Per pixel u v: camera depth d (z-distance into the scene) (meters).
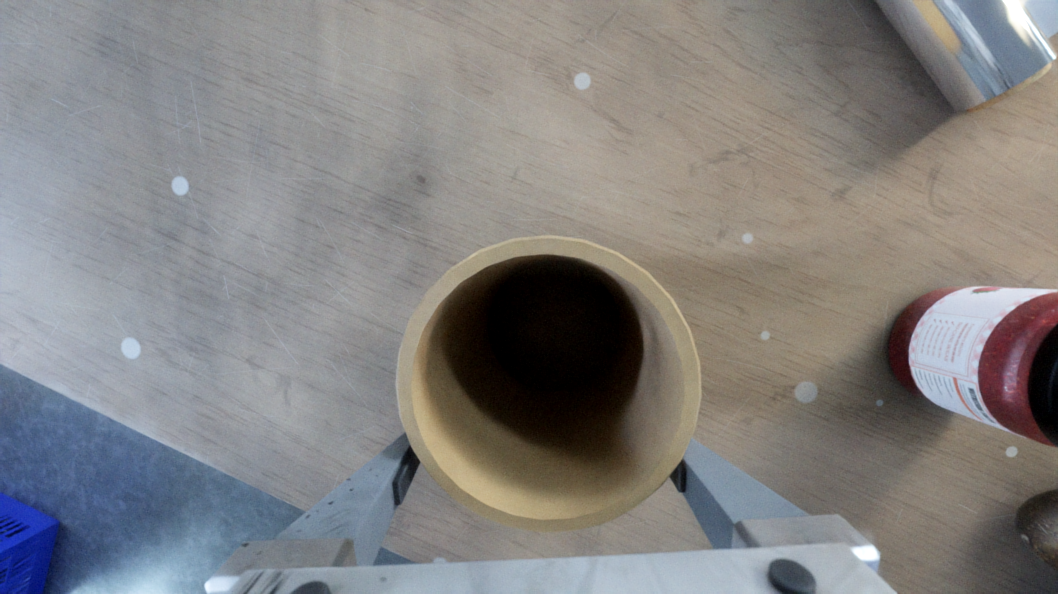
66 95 0.235
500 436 0.159
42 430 1.132
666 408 0.122
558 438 0.169
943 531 0.227
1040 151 0.203
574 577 0.061
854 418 0.224
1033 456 0.219
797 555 0.063
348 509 0.095
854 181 0.211
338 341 0.240
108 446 1.122
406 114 0.223
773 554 0.064
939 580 0.230
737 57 0.208
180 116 0.232
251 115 0.229
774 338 0.222
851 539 0.077
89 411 1.114
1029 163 0.204
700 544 0.238
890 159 0.208
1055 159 0.202
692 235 0.219
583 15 0.211
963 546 0.227
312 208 0.232
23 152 0.241
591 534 0.242
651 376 0.145
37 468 1.147
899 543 0.230
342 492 0.102
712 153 0.214
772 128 0.211
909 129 0.206
